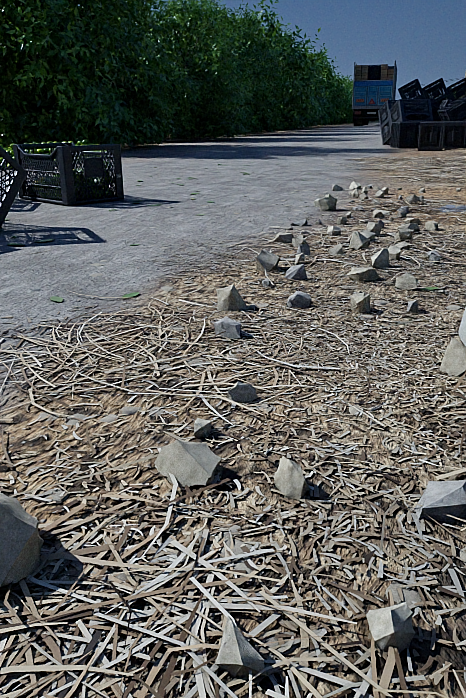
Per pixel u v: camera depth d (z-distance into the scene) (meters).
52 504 0.710
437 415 0.904
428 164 5.680
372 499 0.712
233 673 0.484
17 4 8.578
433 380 1.025
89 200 3.329
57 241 2.284
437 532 0.655
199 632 0.522
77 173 3.249
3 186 2.590
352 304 1.413
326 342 1.214
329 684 0.480
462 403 0.943
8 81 8.374
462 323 1.057
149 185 4.273
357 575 0.594
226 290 1.417
